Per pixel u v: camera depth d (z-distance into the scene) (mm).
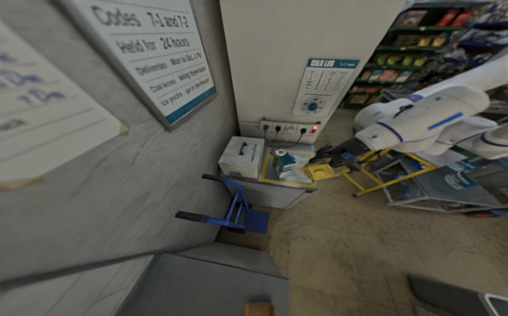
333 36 471
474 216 1358
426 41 2083
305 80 610
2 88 157
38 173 194
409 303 944
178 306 402
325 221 1348
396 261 1116
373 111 442
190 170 569
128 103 288
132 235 367
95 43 216
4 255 183
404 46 2232
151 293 421
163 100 361
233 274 454
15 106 166
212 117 652
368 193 1580
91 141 242
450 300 793
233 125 973
